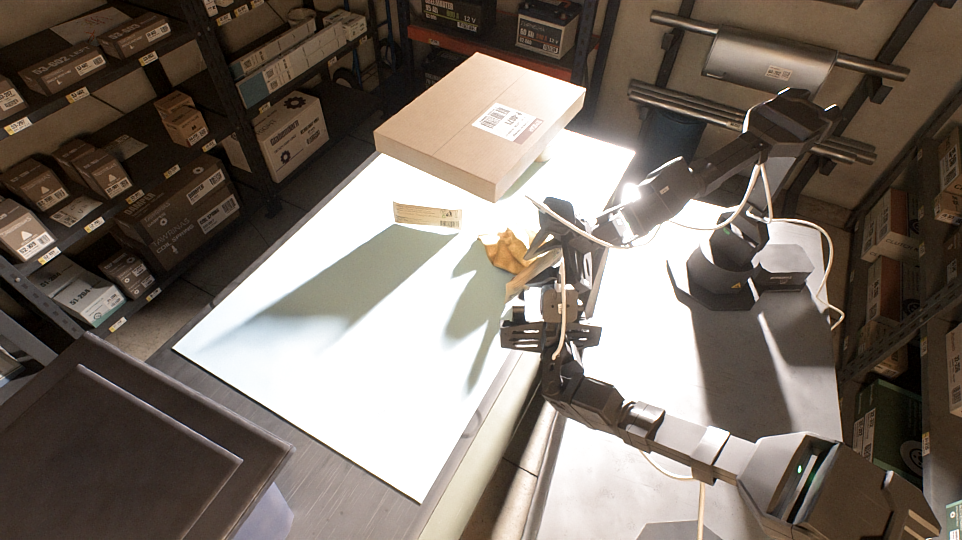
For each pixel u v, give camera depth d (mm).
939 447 1209
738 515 812
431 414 850
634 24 2396
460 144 999
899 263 1997
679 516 810
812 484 427
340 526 740
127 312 1914
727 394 946
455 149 989
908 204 2077
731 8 2155
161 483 540
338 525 741
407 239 1104
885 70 1945
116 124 2002
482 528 1561
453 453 809
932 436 1226
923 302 1499
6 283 1903
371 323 964
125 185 1746
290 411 851
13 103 1378
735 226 1013
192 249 2102
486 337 947
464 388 881
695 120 2368
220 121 2022
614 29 2458
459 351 927
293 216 2419
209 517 521
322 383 884
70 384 612
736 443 486
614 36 2481
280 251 1078
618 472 853
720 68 2180
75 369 625
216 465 552
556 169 1261
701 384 959
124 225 1853
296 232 1115
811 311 1069
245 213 2259
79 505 525
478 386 883
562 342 656
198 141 1935
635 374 971
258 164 2198
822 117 750
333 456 804
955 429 1238
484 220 1144
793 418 917
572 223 704
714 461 480
